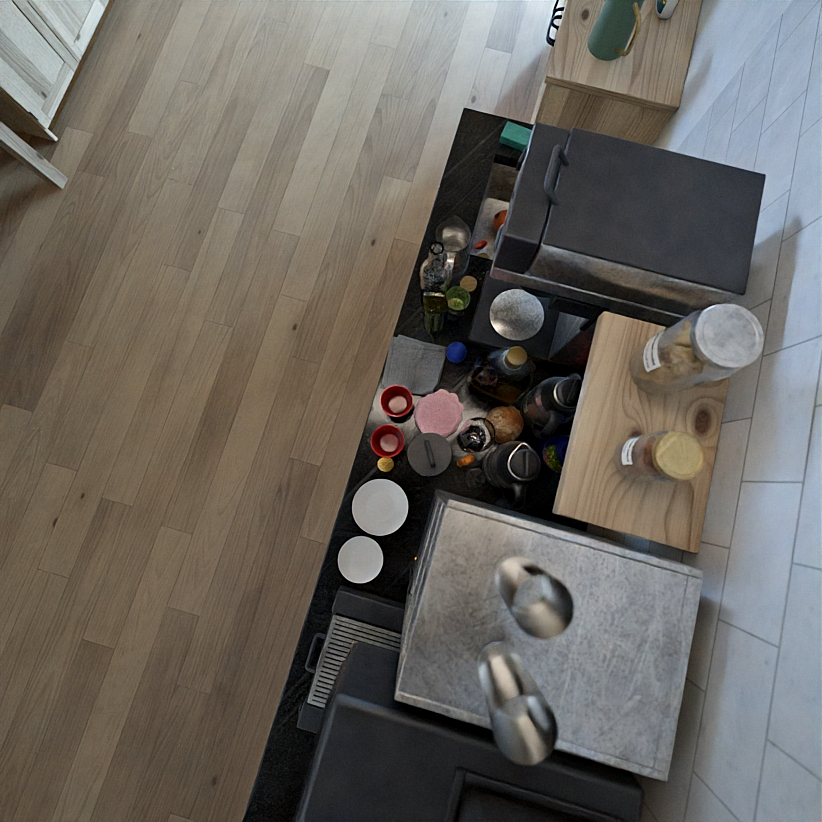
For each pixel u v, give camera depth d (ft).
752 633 1.705
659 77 4.307
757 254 2.346
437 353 3.764
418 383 3.724
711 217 2.072
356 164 7.355
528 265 2.289
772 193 2.366
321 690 3.178
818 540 1.542
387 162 7.364
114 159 7.351
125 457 6.562
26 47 6.538
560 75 4.306
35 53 6.677
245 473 6.532
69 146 7.386
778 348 1.997
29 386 6.728
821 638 1.436
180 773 5.894
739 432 2.096
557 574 1.833
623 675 1.772
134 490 6.486
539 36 7.773
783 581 1.634
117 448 6.583
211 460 6.561
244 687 6.066
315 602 3.455
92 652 6.129
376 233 7.157
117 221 7.172
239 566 6.321
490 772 1.802
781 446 1.822
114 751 5.933
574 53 4.347
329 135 7.440
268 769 3.267
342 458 6.574
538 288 2.486
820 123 2.144
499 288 3.723
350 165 7.352
